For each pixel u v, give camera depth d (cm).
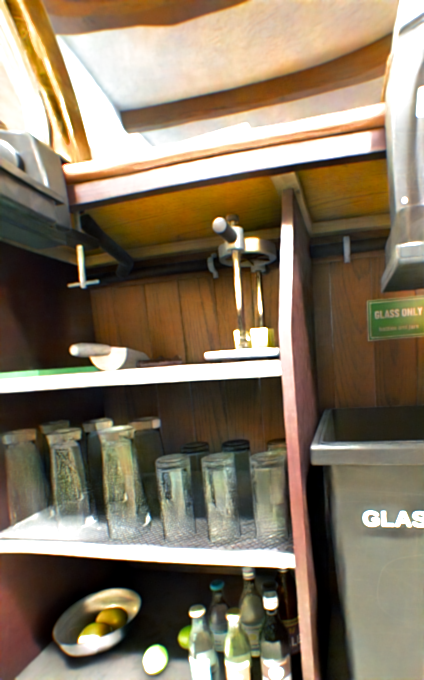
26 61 63.2
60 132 66.6
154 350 103.6
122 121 203.2
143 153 58.5
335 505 59.8
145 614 92.5
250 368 56.1
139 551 64.3
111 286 103.3
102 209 71.8
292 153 55.0
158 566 113.3
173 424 105.7
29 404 82.3
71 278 97.0
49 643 85.2
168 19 154.1
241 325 64.1
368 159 55.0
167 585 104.9
